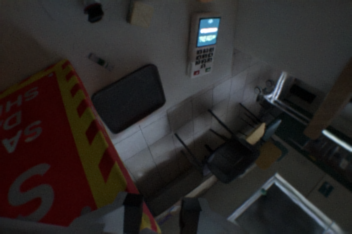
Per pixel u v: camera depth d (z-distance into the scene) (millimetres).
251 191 2508
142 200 97
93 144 163
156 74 424
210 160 1837
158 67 429
